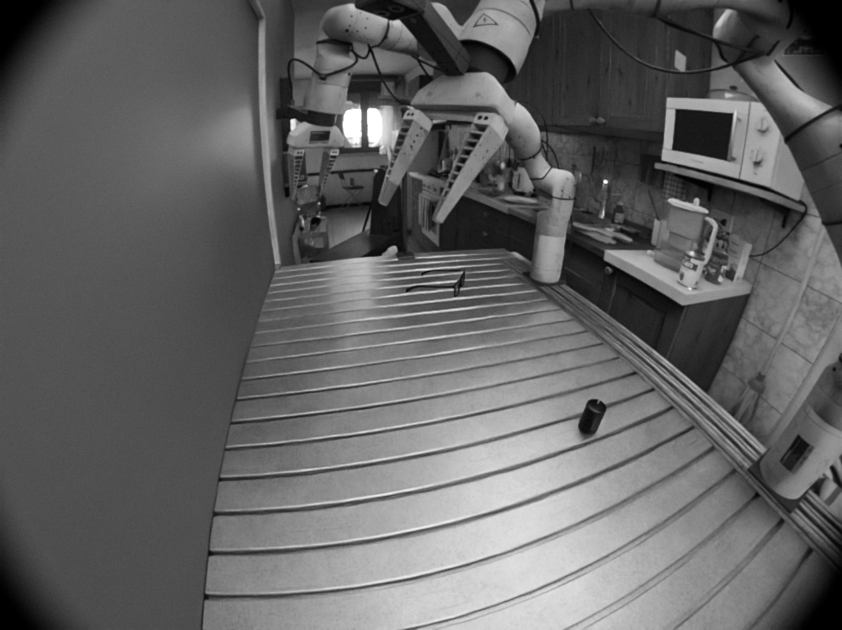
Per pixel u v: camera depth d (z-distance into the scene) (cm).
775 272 84.3
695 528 31.1
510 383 62.7
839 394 22.0
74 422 16.0
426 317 83.6
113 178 22.2
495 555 33.9
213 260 52.2
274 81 158.5
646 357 64.4
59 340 15.6
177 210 37.5
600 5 25.2
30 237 12.8
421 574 31.7
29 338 12.7
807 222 67.7
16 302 11.8
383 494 41.4
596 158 176.3
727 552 26.6
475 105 26.1
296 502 39.3
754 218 89.5
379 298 92.9
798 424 27.9
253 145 82.8
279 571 30.5
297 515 37.6
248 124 75.5
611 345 70.5
